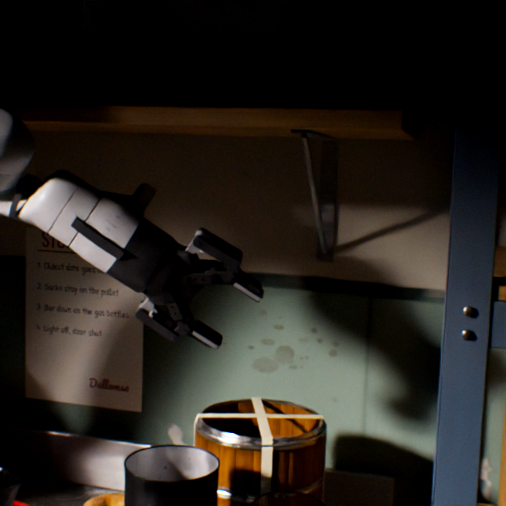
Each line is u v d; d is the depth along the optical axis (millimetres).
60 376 1256
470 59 627
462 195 639
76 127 1057
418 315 1094
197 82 957
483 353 646
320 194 1110
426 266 1084
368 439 1130
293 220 1129
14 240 1257
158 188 1181
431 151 1068
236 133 1060
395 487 1126
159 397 1214
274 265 1143
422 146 1070
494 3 618
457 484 662
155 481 762
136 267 831
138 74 1010
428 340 1093
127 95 1002
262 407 1003
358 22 1078
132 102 1008
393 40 1067
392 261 1096
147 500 767
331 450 1147
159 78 986
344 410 1136
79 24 981
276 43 929
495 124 627
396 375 1110
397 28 1064
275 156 1127
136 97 1011
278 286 1145
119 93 996
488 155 630
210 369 1186
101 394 1239
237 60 945
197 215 1168
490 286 640
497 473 1085
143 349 1214
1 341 1282
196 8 948
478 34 624
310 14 930
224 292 1168
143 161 1184
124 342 1219
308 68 937
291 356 1150
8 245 1261
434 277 1083
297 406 1027
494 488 1088
